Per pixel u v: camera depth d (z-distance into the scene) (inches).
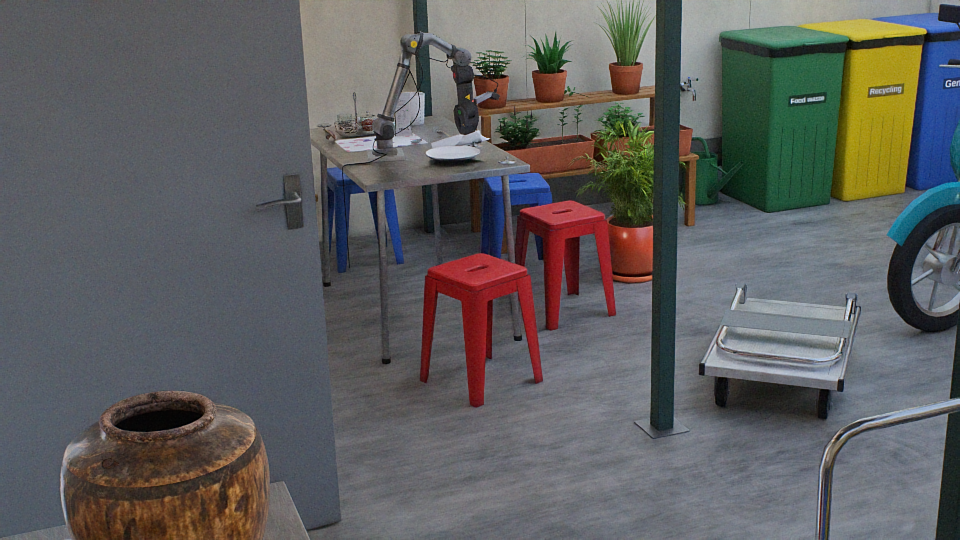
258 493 63.84
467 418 164.69
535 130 231.05
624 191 211.29
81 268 117.97
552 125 256.45
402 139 200.37
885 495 141.34
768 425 159.69
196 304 124.17
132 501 59.76
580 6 250.73
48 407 120.40
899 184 264.54
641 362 181.09
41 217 114.95
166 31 115.21
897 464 148.38
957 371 102.39
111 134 115.65
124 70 114.52
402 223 250.75
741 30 259.33
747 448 153.68
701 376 175.48
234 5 117.35
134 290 120.91
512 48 248.07
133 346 122.48
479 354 166.66
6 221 113.65
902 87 256.41
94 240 117.76
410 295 212.81
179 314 123.67
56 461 122.31
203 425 62.80
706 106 268.63
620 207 213.64
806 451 152.39
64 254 116.87
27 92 111.28
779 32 254.50
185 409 66.67
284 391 131.35
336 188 222.30
